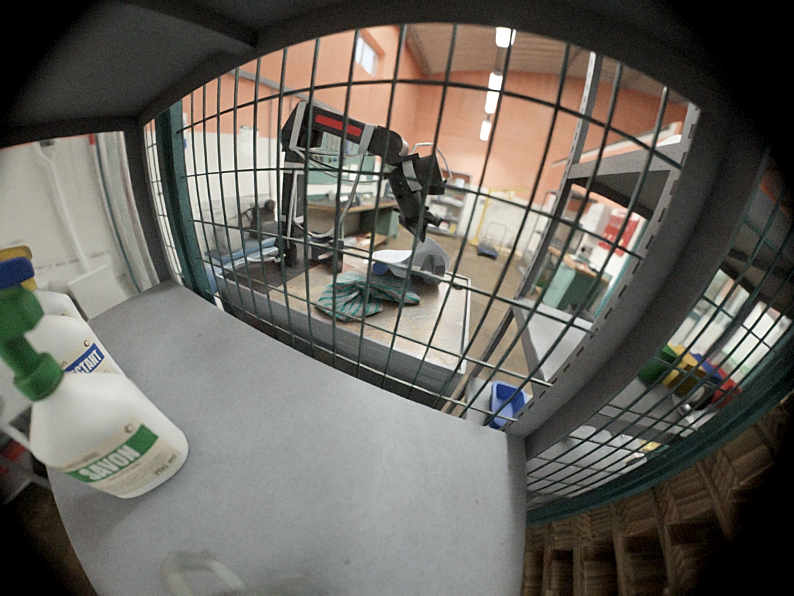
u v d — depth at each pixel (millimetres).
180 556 82
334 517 153
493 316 2399
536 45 2071
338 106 2220
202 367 265
